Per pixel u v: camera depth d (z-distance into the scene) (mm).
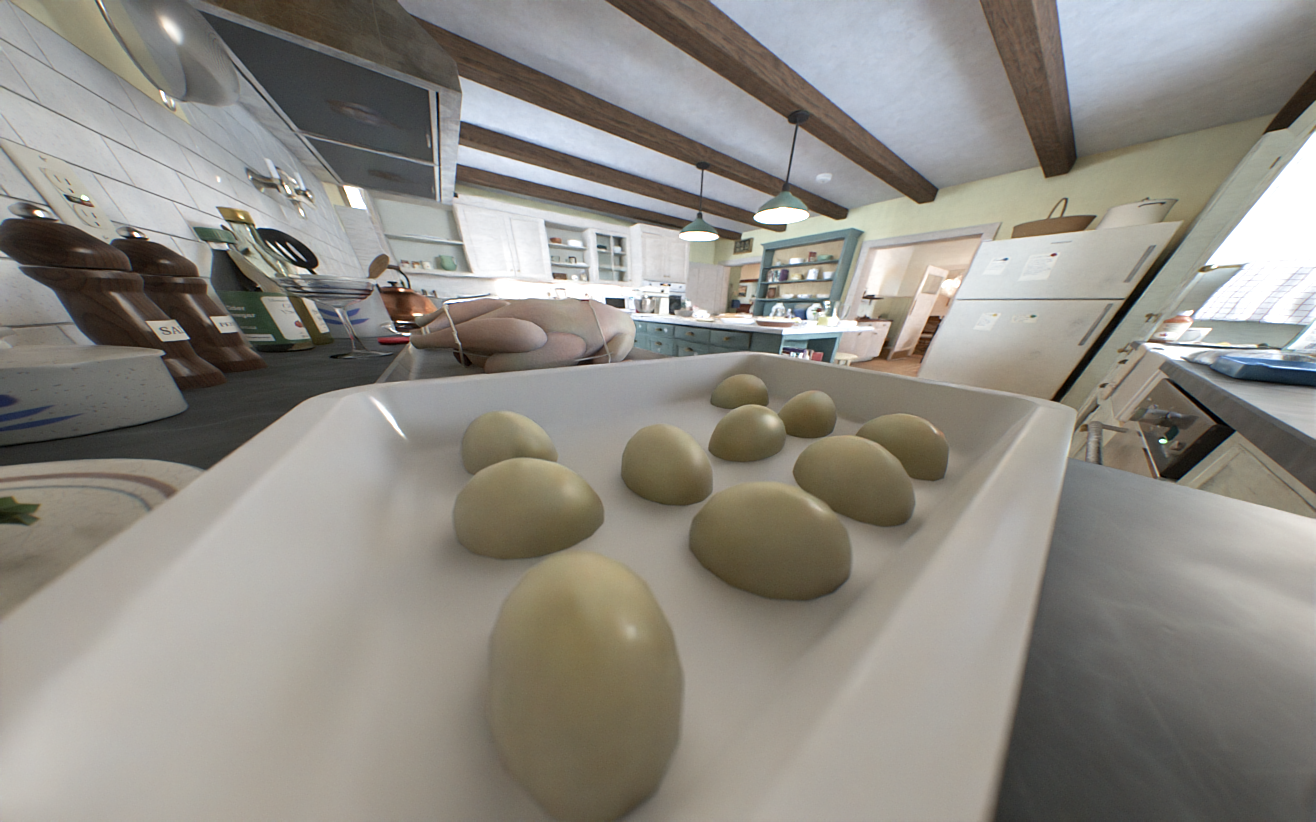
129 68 486
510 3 1214
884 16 1220
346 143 1038
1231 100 1619
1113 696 76
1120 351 1682
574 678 52
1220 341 1346
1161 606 101
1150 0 1128
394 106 836
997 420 186
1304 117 1264
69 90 379
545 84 1595
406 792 55
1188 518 147
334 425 121
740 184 2905
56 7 397
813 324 1824
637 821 52
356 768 57
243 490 73
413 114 869
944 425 208
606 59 1476
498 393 193
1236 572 116
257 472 80
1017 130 1935
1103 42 1304
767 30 1297
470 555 107
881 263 4782
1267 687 79
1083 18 1203
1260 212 1214
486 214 3110
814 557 89
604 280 4092
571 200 3248
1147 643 89
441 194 1511
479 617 86
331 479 102
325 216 1273
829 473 138
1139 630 93
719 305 5620
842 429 233
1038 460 101
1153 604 102
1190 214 1968
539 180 2957
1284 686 80
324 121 920
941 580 54
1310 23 1195
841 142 1951
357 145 1053
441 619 85
